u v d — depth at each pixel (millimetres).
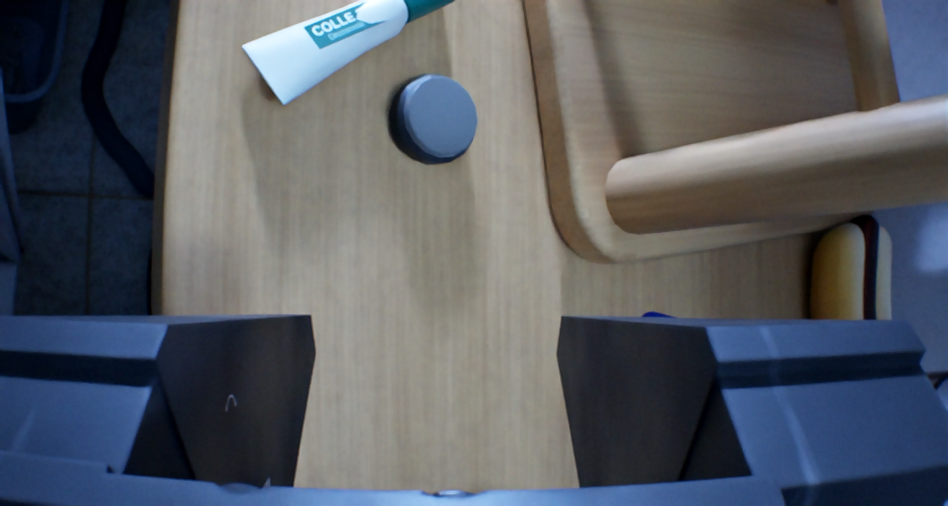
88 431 61
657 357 90
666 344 86
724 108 373
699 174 277
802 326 74
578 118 317
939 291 446
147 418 65
